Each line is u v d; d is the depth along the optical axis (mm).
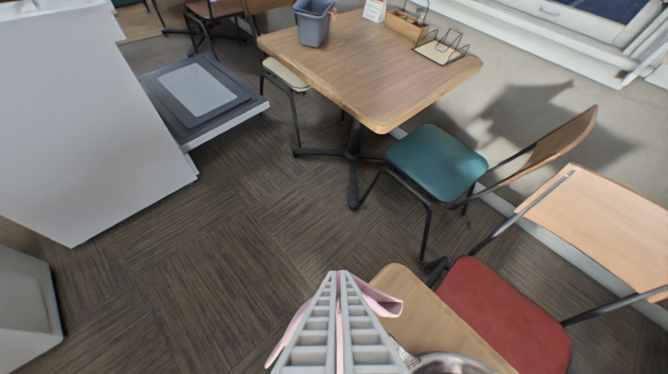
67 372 949
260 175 1576
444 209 1553
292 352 76
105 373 957
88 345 1002
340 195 1543
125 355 994
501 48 1130
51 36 748
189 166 1393
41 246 1206
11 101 769
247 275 1215
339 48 1097
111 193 1167
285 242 1332
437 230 1461
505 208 1536
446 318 490
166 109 1434
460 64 1113
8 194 899
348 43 1132
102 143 1016
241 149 1689
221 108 1436
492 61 1182
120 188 1184
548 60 1035
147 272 1181
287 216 1424
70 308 1069
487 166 1168
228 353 1028
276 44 1066
